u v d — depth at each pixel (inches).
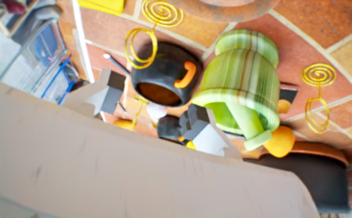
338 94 9.91
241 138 23.31
